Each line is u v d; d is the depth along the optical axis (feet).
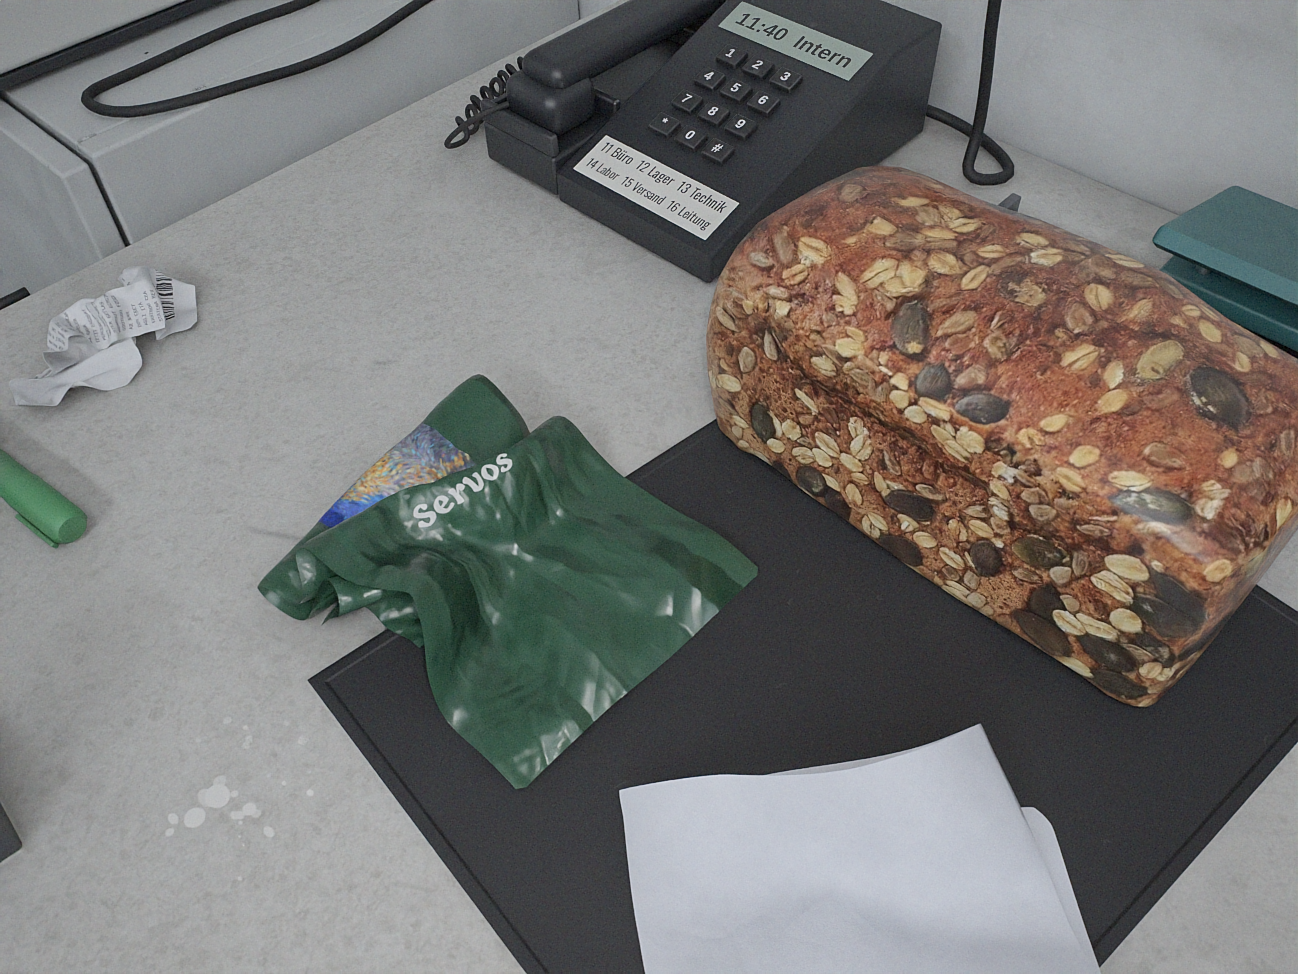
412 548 1.531
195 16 2.654
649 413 1.839
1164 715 1.449
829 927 1.248
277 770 1.426
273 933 1.290
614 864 1.331
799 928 1.251
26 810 1.397
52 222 2.513
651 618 1.549
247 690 1.505
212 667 1.530
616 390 1.877
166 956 1.275
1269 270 1.653
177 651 1.548
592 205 2.159
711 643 1.534
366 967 1.263
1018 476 1.327
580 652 1.482
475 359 1.934
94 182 2.301
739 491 1.716
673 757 1.422
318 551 1.457
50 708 1.492
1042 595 1.414
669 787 1.323
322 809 1.390
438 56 2.779
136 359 1.928
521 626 1.541
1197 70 2.006
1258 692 1.468
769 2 2.262
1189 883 1.309
